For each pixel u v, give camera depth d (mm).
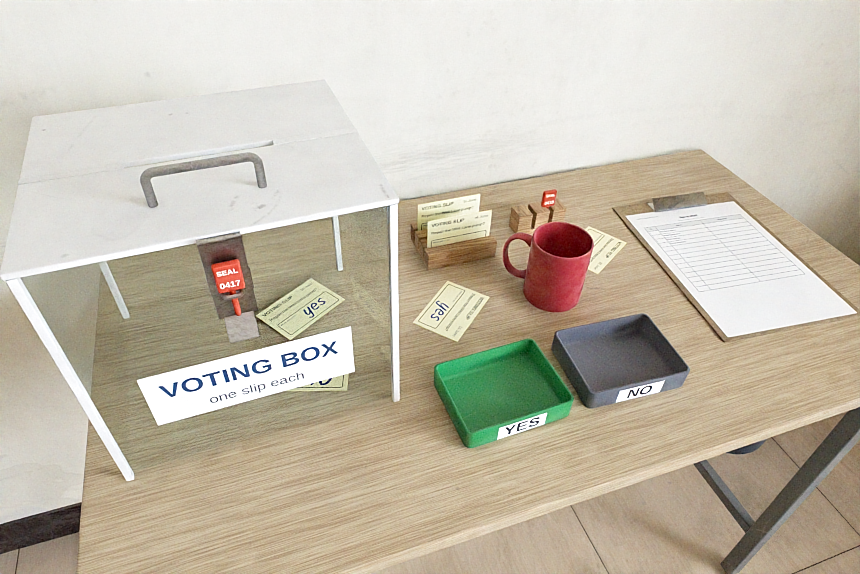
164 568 556
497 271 886
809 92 1205
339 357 618
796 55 1128
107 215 482
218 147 568
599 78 1012
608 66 1002
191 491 614
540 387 723
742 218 1000
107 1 706
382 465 642
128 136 578
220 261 481
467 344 776
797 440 1557
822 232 1564
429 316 810
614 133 1103
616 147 1127
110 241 457
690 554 1327
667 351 749
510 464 647
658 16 972
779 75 1147
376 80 881
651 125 1120
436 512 604
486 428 643
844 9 1094
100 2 704
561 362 745
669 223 983
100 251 448
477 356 725
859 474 1487
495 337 787
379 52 855
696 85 1094
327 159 557
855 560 1327
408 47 865
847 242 1640
